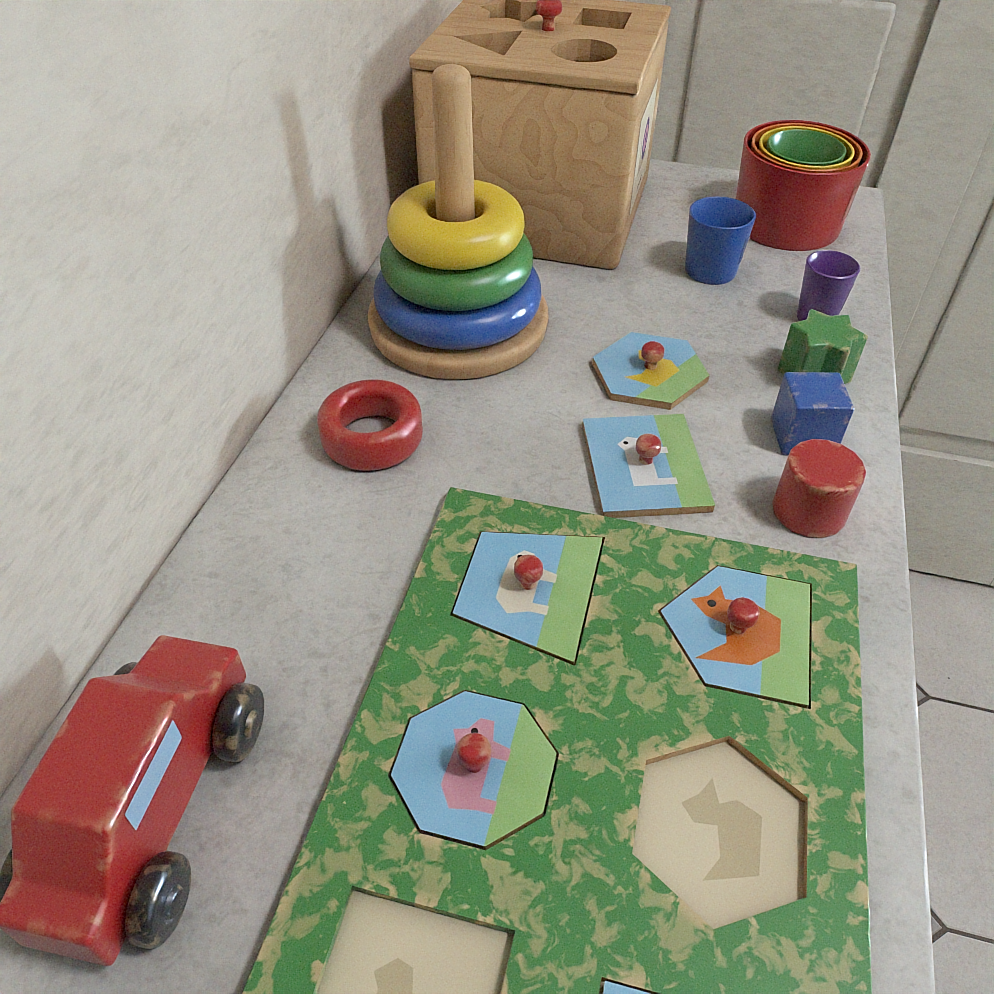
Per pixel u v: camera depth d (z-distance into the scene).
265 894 0.327
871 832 0.345
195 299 0.426
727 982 0.299
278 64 0.457
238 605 0.420
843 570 0.426
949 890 1.025
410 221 0.503
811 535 0.450
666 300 0.602
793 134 0.651
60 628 0.375
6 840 0.340
